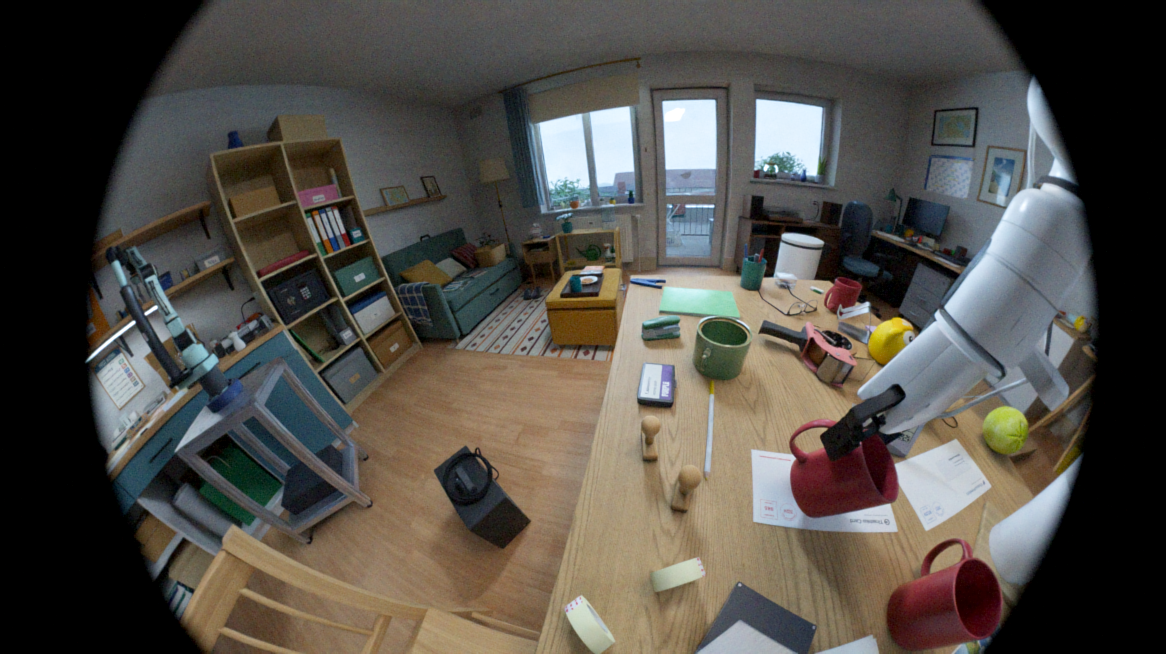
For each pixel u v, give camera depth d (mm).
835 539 171
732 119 1962
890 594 92
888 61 833
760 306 649
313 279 1119
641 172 2676
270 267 844
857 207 1383
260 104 589
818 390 364
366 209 1675
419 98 1865
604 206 2463
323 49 639
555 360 1725
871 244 2009
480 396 1476
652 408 404
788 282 722
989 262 53
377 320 1649
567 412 1313
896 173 1578
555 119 2280
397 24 776
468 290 2085
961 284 77
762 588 159
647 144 2328
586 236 2959
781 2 756
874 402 128
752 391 398
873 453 172
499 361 1782
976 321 63
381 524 759
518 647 258
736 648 97
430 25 908
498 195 2715
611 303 1519
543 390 1479
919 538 118
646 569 204
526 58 1683
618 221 2776
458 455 774
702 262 3041
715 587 174
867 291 2052
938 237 1252
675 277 897
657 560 211
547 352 1811
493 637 270
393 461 1059
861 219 1363
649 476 302
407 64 1231
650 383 434
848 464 158
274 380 582
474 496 666
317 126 912
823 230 1934
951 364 78
